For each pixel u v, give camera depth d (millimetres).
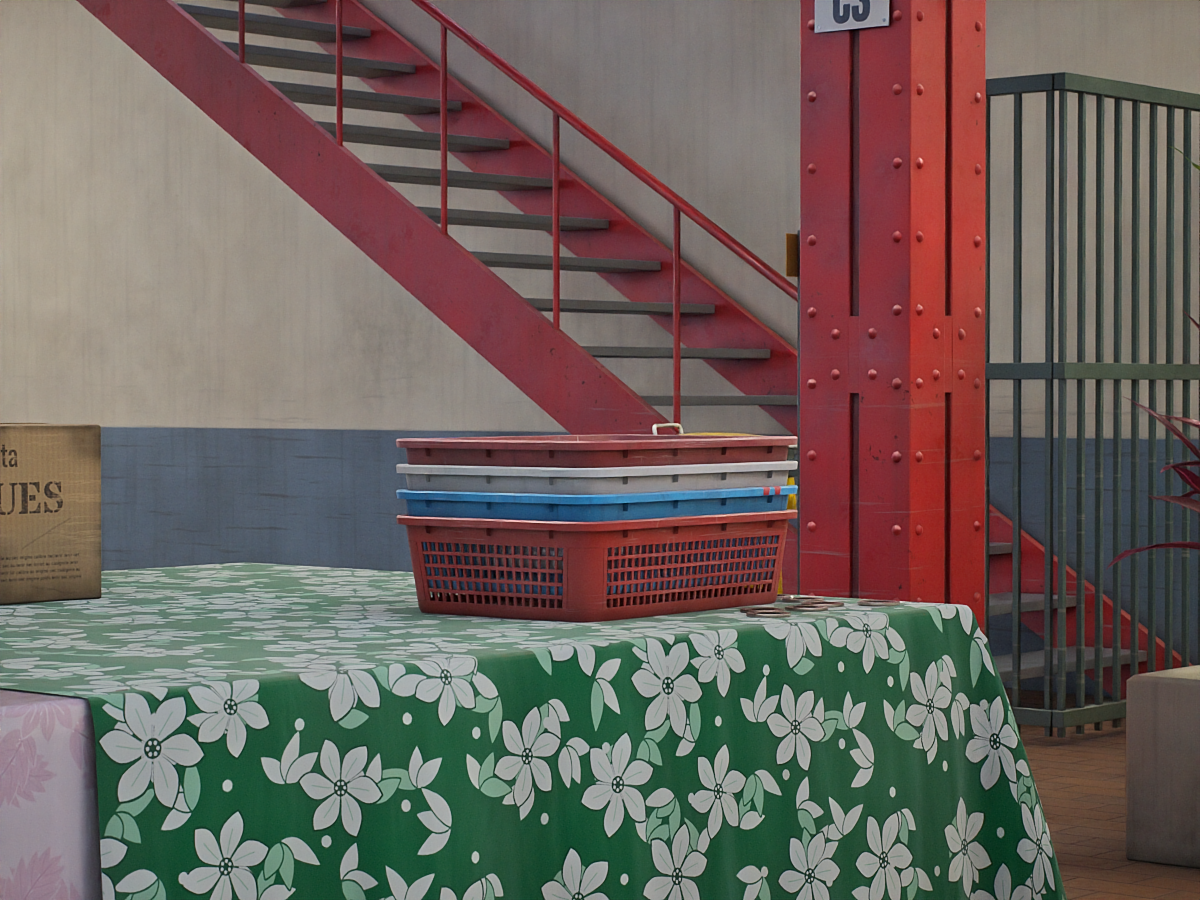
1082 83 8264
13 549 3382
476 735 2699
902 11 6004
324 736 2550
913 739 3250
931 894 3263
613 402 9397
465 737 2687
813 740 3109
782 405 10477
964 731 3342
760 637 3054
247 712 2480
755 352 10442
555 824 2786
